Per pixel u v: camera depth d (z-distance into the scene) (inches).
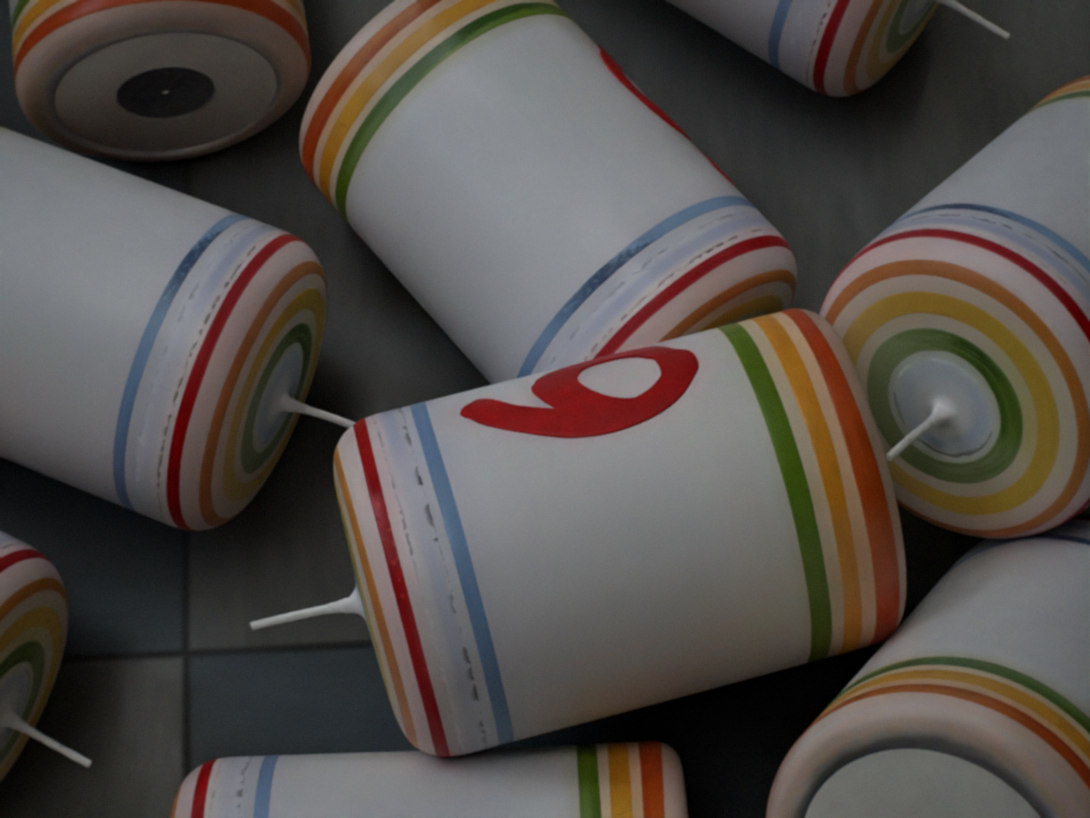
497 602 13.27
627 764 14.00
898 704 12.65
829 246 17.28
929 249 13.99
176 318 14.83
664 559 13.34
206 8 15.87
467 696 13.45
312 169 16.29
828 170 17.52
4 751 15.29
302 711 16.01
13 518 16.59
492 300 15.32
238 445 15.31
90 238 15.08
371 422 13.97
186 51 16.21
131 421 14.91
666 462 13.41
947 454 14.45
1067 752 12.42
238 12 15.99
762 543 13.40
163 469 15.00
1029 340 13.72
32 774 15.88
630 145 15.35
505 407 13.75
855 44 16.36
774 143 17.62
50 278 14.97
